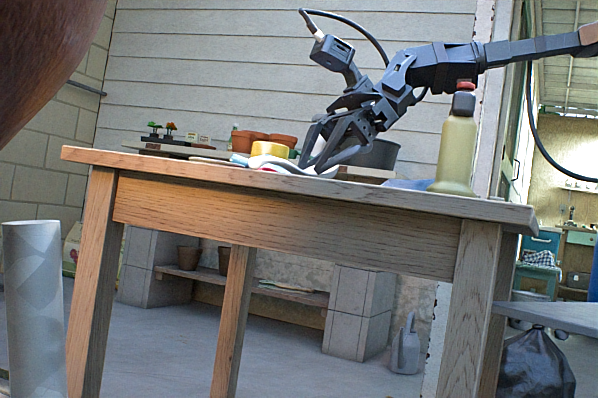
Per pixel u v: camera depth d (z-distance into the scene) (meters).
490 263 0.606
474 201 0.588
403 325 2.932
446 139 0.705
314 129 0.811
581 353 3.514
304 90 3.224
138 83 3.649
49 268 0.226
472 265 0.613
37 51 0.180
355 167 2.471
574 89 6.176
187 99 3.501
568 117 7.214
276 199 0.712
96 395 0.814
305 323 3.117
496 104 2.839
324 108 3.176
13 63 0.172
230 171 0.692
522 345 2.000
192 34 3.530
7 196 3.187
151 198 0.779
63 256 3.458
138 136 3.615
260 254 3.245
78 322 0.795
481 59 0.809
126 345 2.179
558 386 1.905
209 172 0.702
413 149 2.980
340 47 0.770
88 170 3.744
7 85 0.179
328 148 0.742
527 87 0.840
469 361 0.606
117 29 3.738
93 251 0.795
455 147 0.697
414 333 2.439
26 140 3.257
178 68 3.544
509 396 1.947
